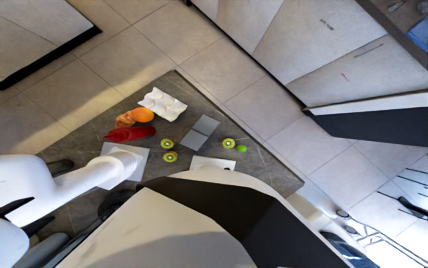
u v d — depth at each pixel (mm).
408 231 1516
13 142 1298
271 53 1100
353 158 1476
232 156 488
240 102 1407
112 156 388
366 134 1084
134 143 470
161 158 475
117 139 295
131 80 1349
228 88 1400
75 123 1325
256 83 1414
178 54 1371
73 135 460
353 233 1380
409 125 792
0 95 1288
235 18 1064
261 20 919
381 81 716
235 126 488
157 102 436
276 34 926
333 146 1463
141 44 1352
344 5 581
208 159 475
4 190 189
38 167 227
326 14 649
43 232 457
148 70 1357
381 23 539
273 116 1427
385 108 802
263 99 1420
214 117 484
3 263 88
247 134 497
